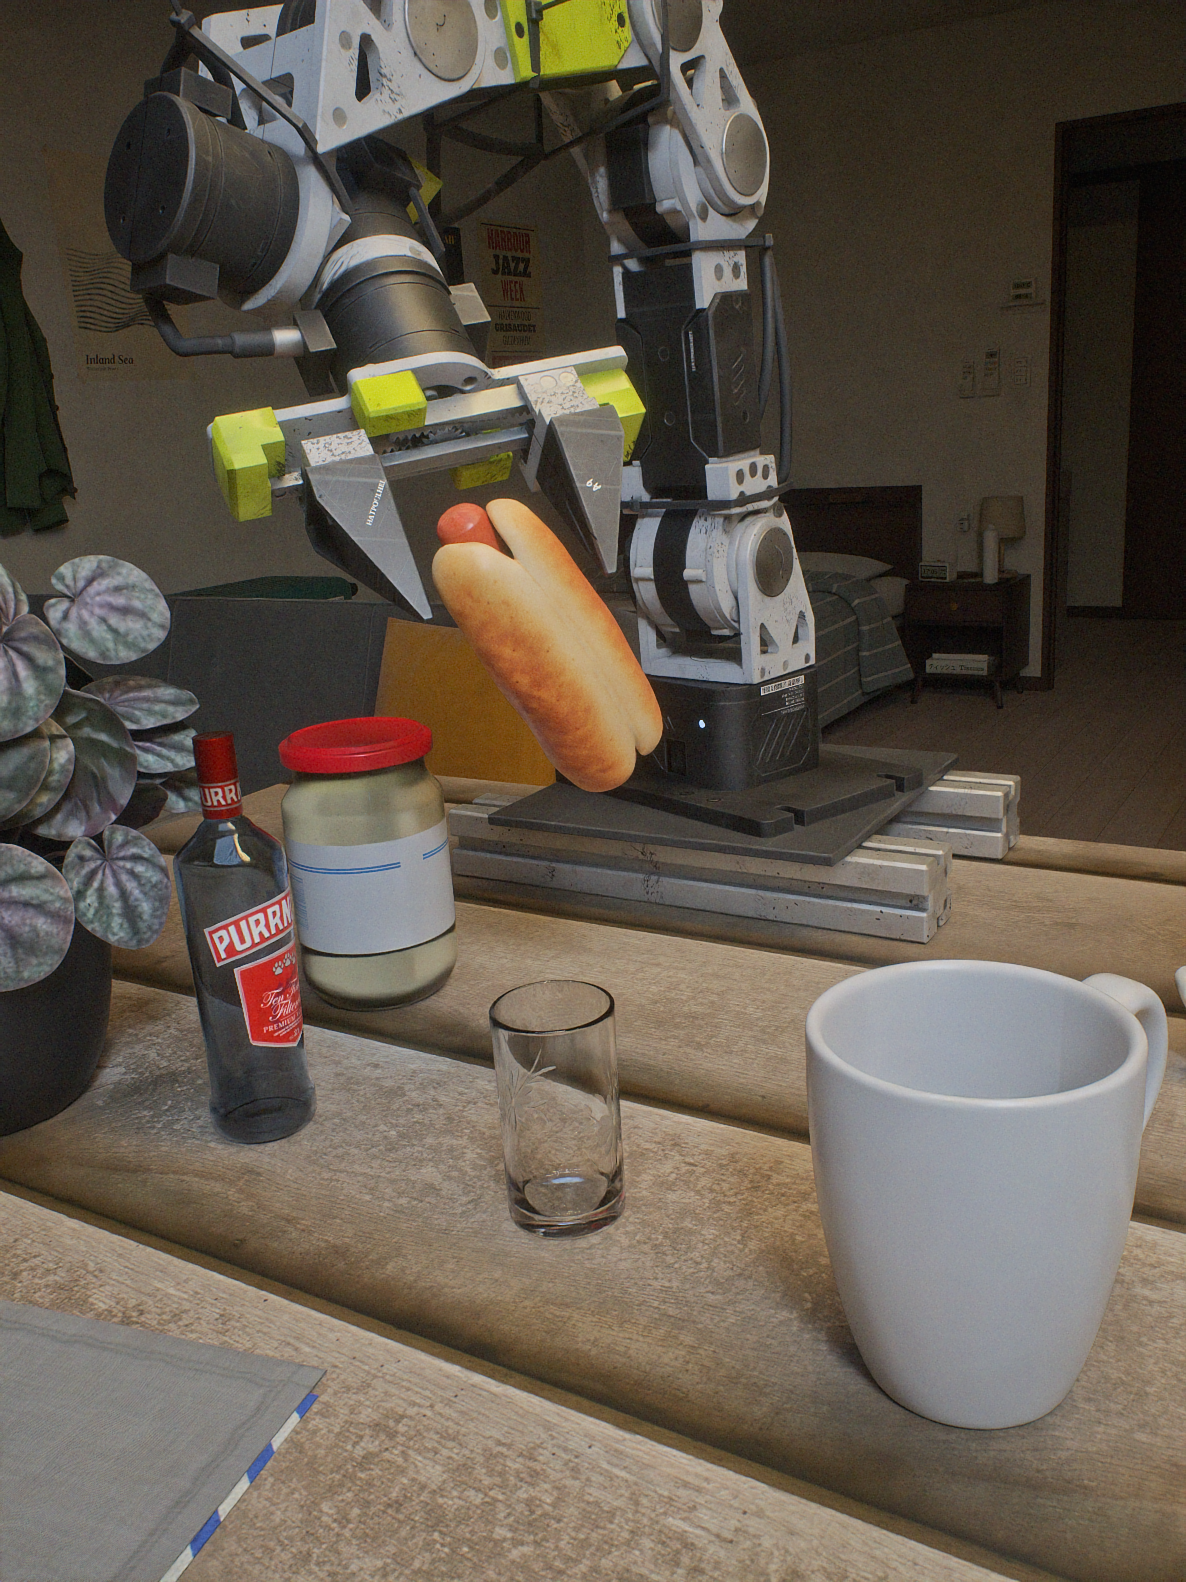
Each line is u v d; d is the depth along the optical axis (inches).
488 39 21.06
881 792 28.65
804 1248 16.74
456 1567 12.41
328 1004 24.79
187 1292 16.68
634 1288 16.19
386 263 19.65
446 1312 15.98
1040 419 195.89
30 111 138.32
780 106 203.50
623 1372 14.79
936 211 195.82
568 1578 12.22
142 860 20.36
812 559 201.38
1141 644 237.34
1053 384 193.42
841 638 179.37
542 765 91.26
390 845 23.25
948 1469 13.17
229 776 19.06
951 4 178.89
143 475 154.35
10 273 132.43
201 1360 15.30
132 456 152.83
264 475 18.20
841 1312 15.53
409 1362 15.17
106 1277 17.09
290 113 18.27
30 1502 13.39
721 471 26.88
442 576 17.69
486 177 202.69
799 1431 13.78
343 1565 12.52
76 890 19.97
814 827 27.22
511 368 19.98
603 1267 16.63
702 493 27.96
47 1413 14.61
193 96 18.22
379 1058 22.54
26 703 18.58
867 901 26.32
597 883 29.31
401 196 20.77
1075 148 247.40
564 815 29.16
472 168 199.69
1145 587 259.30
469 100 23.22
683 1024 23.05
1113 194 246.14
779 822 26.78
